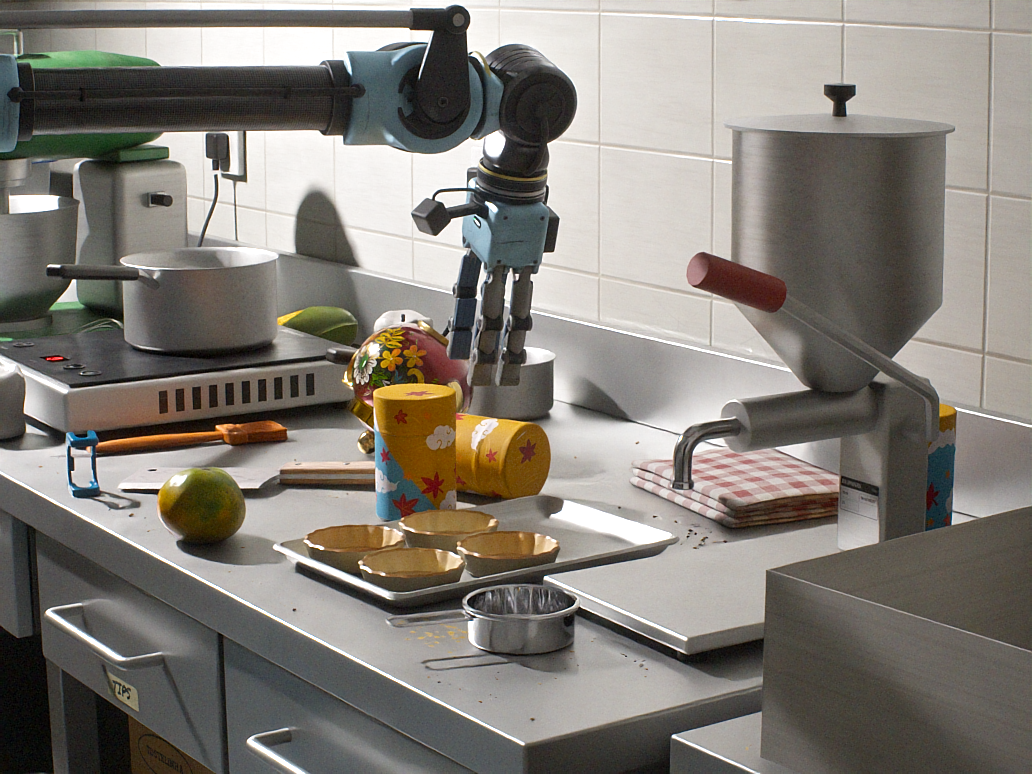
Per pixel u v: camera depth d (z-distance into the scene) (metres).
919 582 1.482
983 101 1.980
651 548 1.873
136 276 2.410
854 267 1.653
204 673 1.858
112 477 2.186
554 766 1.461
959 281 2.033
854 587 1.443
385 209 2.873
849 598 1.333
